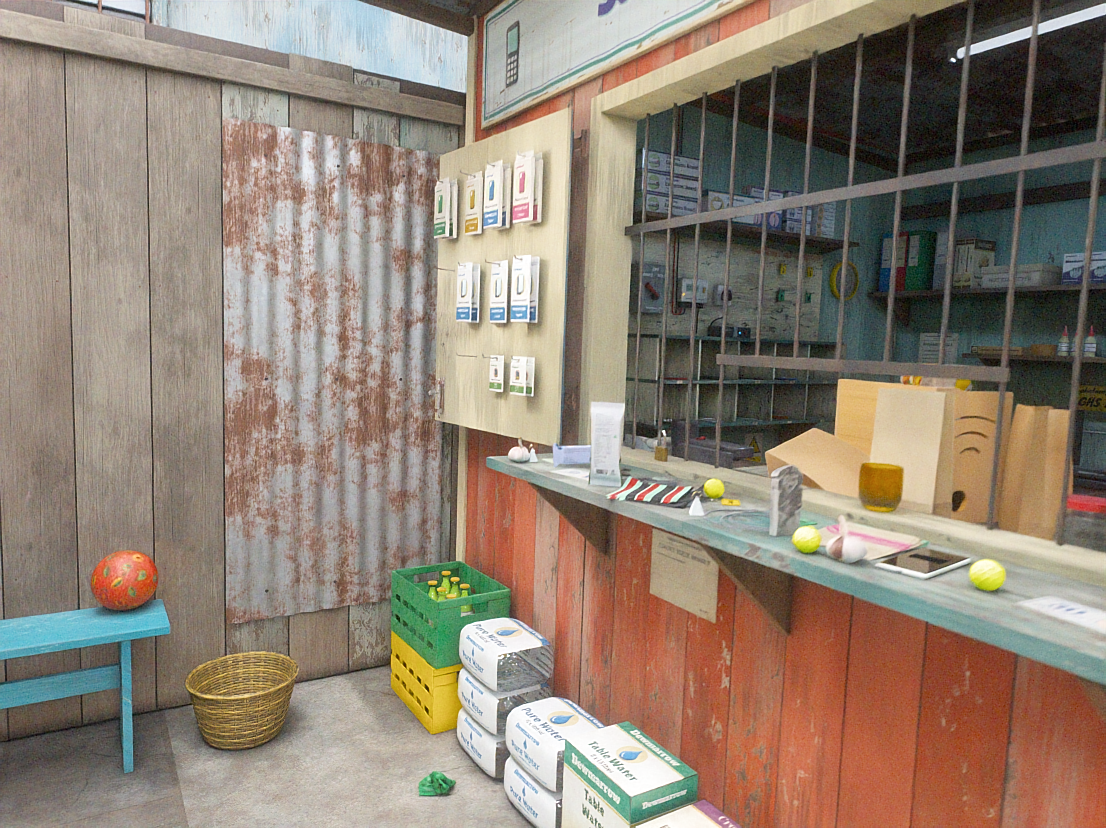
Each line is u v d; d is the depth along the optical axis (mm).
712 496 1602
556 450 1940
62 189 2252
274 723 2353
